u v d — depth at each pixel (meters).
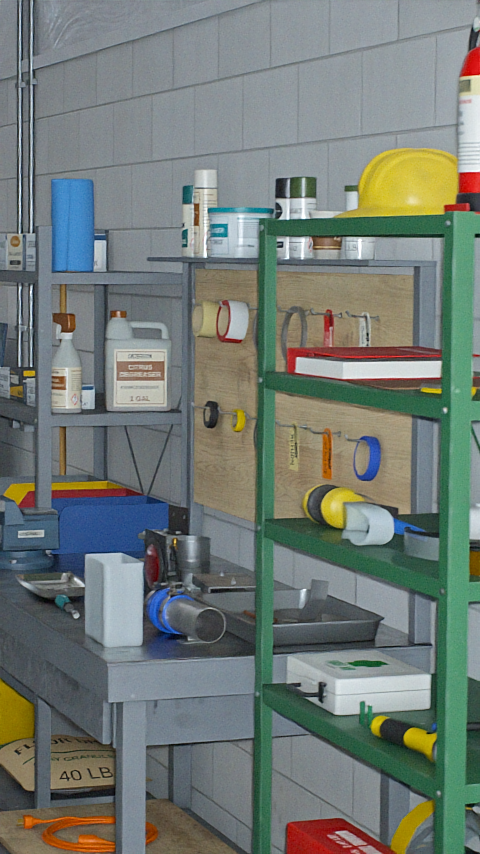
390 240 4.970
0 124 8.451
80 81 7.375
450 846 3.632
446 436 3.591
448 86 4.668
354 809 5.229
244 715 4.939
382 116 5.000
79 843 5.715
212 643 4.743
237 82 5.912
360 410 5.049
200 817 6.126
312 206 5.205
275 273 4.420
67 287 7.576
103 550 6.248
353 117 5.160
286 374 4.332
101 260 6.438
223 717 4.922
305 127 5.450
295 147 5.516
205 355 6.080
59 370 6.206
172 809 6.137
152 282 6.208
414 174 4.196
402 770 3.792
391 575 3.822
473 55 3.714
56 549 6.200
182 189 5.986
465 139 3.724
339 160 5.246
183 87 6.346
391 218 3.795
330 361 4.199
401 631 4.914
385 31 4.976
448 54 4.665
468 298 3.569
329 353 4.205
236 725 4.934
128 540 6.271
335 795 5.341
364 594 5.148
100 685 4.581
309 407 5.349
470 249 3.563
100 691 4.581
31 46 7.918
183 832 5.895
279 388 4.323
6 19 8.331
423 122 4.791
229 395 5.898
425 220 3.663
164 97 6.515
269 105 5.685
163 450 6.541
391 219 3.795
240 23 5.881
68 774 6.560
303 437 5.390
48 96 7.770
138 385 6.292
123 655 4.594
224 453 5.944
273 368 4.434
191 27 6.268
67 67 7.526
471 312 3.573
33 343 8.004
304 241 5.204
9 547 5.842
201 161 6.206
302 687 4.333
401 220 3.755
